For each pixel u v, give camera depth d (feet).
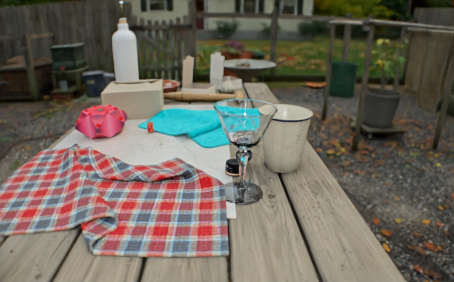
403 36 10.418
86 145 2.142
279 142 1.702
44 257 1.094
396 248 4.909
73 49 14.353
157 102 2.687
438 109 13.489
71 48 14.290
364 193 6.641
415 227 5.413
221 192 1.549
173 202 1.474
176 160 1.914
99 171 1.733
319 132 10.342
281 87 16.947
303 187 1.641
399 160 8.226
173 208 1.426
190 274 1.060
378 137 9.925
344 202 1.499
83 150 2.030
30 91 13.956
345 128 10.744
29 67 13.497
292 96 15.116
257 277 1.050
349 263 1.103
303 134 1.708
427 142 9.486
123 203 1.452
